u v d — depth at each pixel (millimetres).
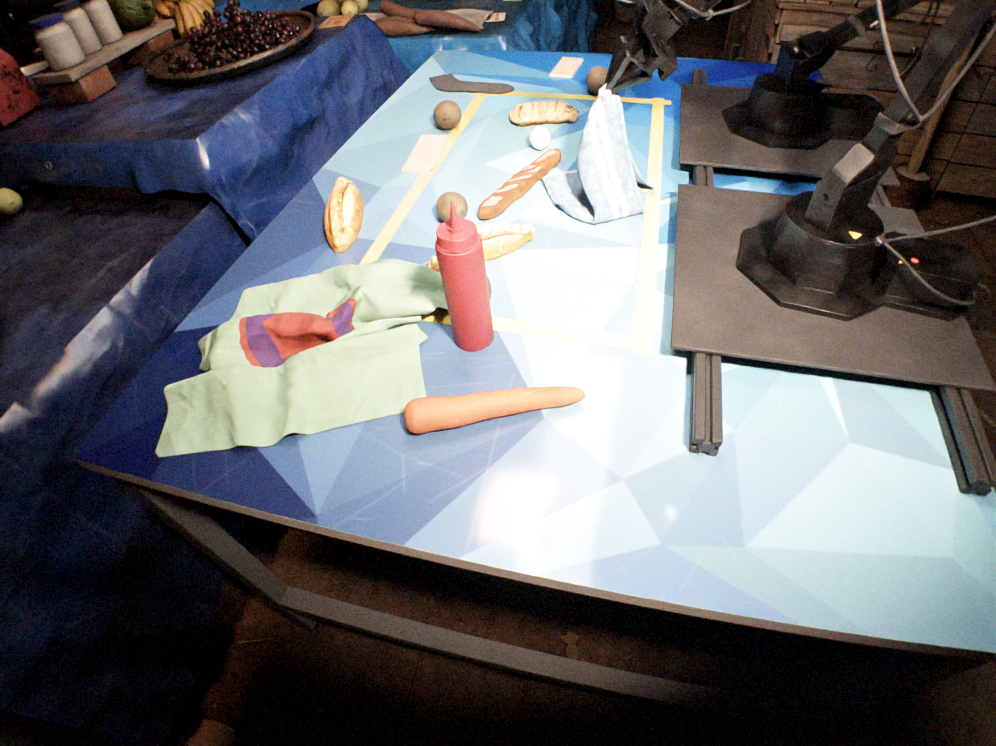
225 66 1148
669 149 1020
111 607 848
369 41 1490
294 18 1450
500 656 943
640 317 711
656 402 616
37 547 714
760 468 550
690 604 464
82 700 778
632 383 637
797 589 464
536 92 1245
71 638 765
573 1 2629
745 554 490
